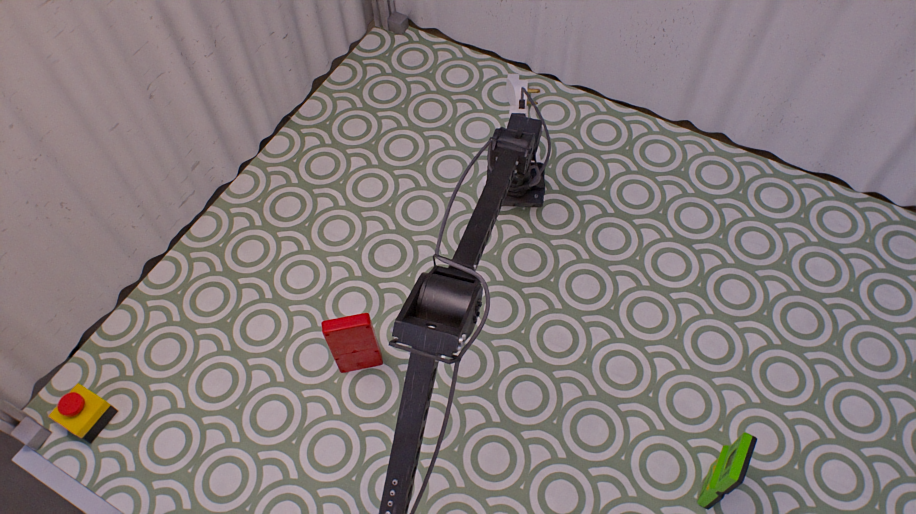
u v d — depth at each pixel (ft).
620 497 3.763
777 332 4.241
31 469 3.970
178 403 4.135
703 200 4.779
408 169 5.015
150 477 3.910
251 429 4.034
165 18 3.927
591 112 5.243
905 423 3.924
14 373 4.051
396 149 5.119
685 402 4.029
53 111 3.551
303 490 3.841
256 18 4.602
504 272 4.531
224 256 4.674
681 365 4.149
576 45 5.068
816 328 4.246
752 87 4.642
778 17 4.189
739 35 4.372
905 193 4.605
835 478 3.779
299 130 5.251
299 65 5.196
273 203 4.895
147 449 3.995
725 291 4.401
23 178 3.572
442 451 3.927
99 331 4.408
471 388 4.118
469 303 2.949
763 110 4.704
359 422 4.033
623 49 4.897
